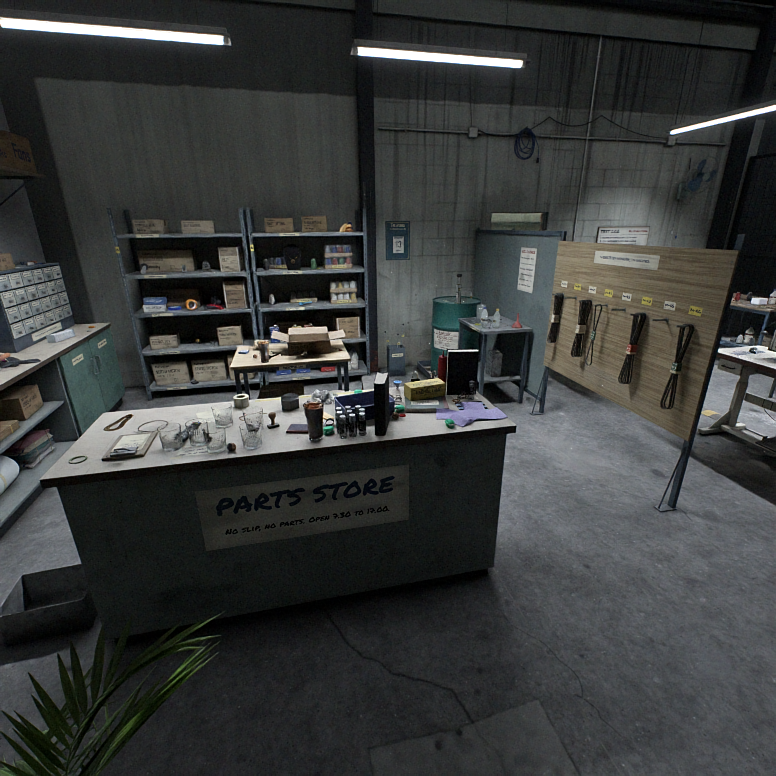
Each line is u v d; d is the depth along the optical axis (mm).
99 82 4073
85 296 4649
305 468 1833
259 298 5048
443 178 5072
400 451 1911
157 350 4582
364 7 4217
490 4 4549
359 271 4720
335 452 1805
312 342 3473
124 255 4601
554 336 3840
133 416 2085
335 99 4553
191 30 2571
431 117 4821
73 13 3870
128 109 4190
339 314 5127
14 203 3909
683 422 2680
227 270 4515
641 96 5270
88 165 4268
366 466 1898
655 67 5190
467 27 4603
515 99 4956
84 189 4327
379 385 1795
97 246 4518
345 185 4858
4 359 2967
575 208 5567
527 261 4294
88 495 1660
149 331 4890
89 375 3805
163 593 1883
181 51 4132
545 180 5354
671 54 5181
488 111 4934
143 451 1735
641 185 5665
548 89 5000
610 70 5084
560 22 4758
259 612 2062
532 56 4843
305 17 4259
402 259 5282
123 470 1628
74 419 3720
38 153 4149
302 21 4265
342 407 1987
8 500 2790
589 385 3510
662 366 2797
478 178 5163
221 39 2633
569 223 5618
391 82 4617
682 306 2616
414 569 2166
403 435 1880
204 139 4412
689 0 5014
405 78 4634
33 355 3235
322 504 1912
